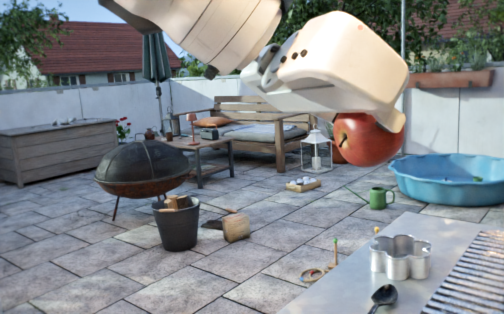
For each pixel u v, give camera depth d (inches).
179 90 265.14
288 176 169.97
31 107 206.32
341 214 123.36
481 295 14.51
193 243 105.93
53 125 192.63
